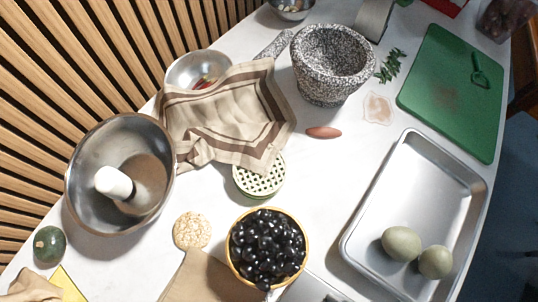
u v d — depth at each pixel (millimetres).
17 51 277
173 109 463
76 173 376
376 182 408
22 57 289
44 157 415
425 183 440
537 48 631
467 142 466
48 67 346
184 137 463
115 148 443
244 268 301
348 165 458
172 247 394
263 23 624
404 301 324
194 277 366
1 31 242
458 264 348
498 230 1069
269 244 296
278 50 540
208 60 535
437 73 548
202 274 368
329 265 384
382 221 412
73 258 374
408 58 582
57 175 477
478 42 634
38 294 300
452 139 475
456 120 490
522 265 975
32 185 414
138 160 459
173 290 355
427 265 329
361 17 561
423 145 458
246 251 299
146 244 394
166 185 438
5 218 377
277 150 434
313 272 379
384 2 496
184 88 529
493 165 455
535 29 685
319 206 426
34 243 337
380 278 369
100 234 319
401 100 509
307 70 407
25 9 262
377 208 422
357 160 462
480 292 940
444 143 478
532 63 625
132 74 532
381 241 372
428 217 412
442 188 435
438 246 334
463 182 438
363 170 454
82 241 389
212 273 368
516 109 714
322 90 428
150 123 410
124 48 460
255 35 603
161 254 388
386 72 545
